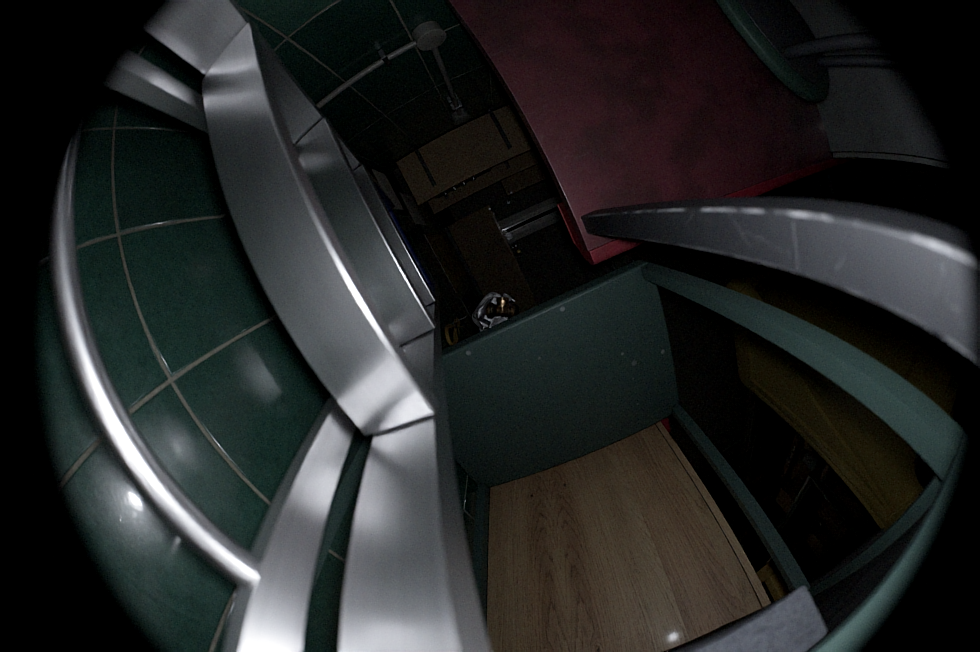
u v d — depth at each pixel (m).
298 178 0.119
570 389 0.580
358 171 0.473
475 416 0.602
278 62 0.123
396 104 0.666
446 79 0.613
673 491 0.495
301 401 0.334
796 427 0.781
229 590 0.094
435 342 0.350
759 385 1.050
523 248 2.661
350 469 0.321
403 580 0.078
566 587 0.412
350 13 0.227
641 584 0.349
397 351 0.166
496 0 0.275
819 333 0.142
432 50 0.448
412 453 0.156
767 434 4.015
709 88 0.334
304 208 0.126
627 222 0.285
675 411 0.600
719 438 3.859
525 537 0.569
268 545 0.068
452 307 1.289
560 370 0.562
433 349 0.313
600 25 0.298
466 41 0.484
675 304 2.905
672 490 0.498
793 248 0.087
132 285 0.106
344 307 0.151
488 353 0.543
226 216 0.269
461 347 0.541
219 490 0.155
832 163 0.337
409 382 0.170
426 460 0.145
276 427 0.273
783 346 0.183
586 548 0.478
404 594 0.072
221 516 0.141
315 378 0.381
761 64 0.271
